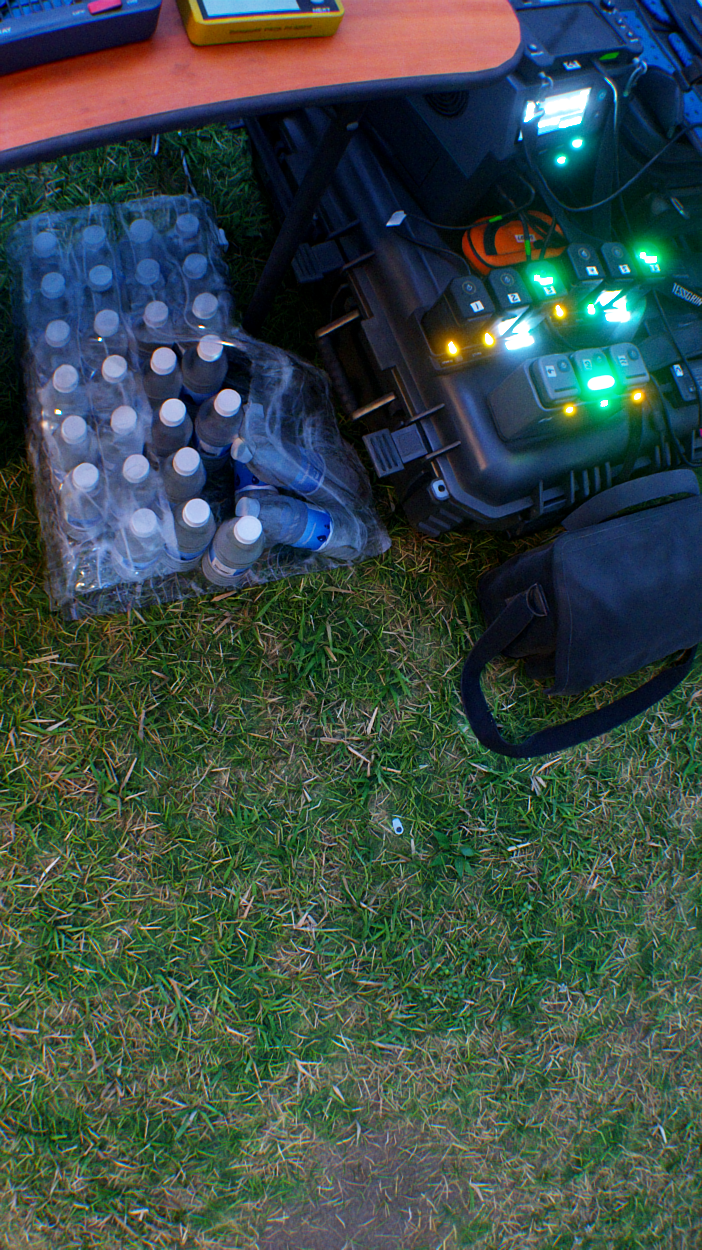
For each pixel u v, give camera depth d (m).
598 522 1.221
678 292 1.223
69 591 1.251
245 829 1.258
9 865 1.169
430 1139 1.268
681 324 1.210
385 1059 1.271
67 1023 1.154
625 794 1.434
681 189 1.125
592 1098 1.353
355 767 1.330
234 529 1.136
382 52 0.664
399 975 1.289
